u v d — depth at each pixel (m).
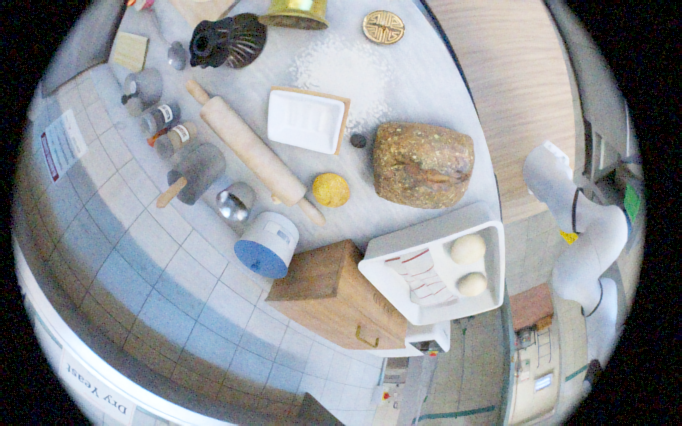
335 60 0.263
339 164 0.388
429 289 0.517
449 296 0.547
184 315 0.422
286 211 0.505
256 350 0.548
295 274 0.536
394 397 1.621
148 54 0.264
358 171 0.388
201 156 0.386
